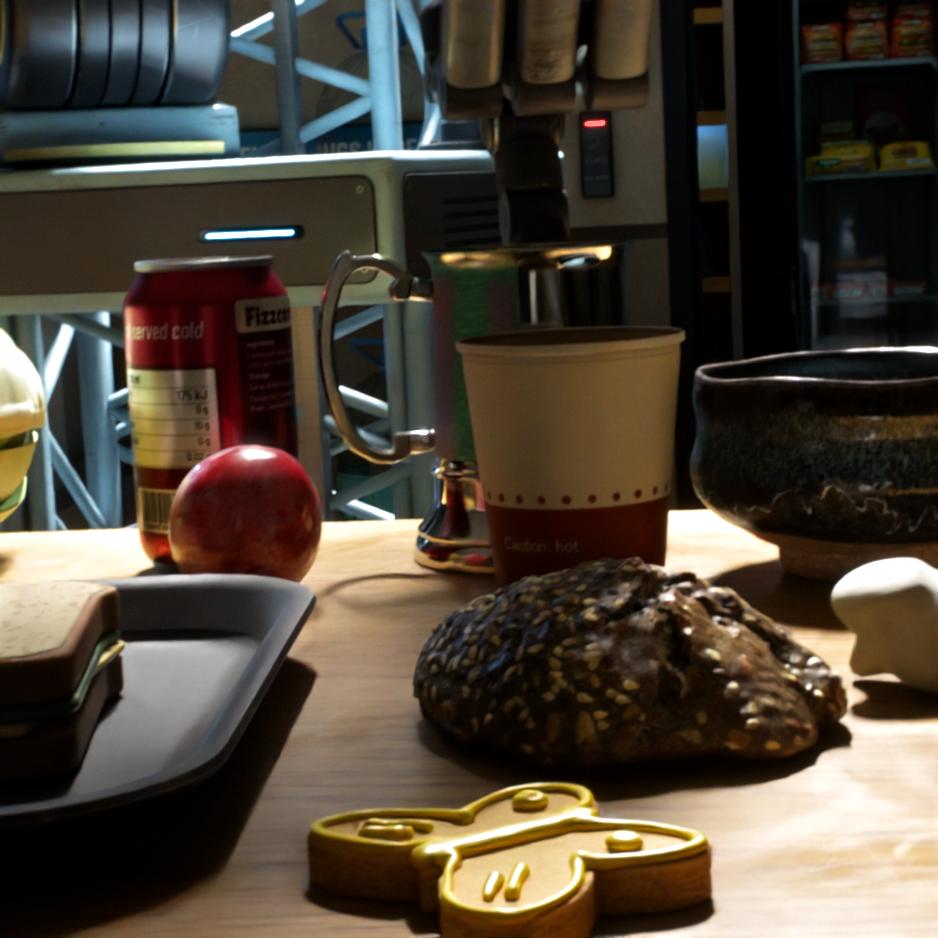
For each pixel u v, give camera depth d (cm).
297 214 116.9
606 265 82.7
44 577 86.5
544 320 81.6
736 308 659.8
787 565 78.5
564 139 304.9
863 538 74.1
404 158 116.4
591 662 53.5
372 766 55.5
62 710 54.1
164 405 83.1
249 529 74.9
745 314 731.2
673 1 300.6
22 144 130.3
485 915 40.5
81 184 121.5
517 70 86.9
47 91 128.3
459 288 82.6
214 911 44.9
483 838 44.6
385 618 74.6
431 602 77.1
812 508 73.5
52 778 54.7
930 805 49.8
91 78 128.3
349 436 84.8
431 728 59.1
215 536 74.9
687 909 43.6
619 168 304.6
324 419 141.5
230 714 52.5
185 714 60.7
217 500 75.1
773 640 56.9
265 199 117.5
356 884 45.3
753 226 727.1
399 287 84.3
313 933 43.3
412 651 69.1
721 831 48.6
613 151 304.4
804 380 73.2
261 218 117.7
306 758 56.7
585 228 306.3
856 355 83.8
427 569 83.8
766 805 50.4
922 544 75.9
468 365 74.0
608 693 53.0
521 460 72.8
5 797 53.2
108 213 121.0
